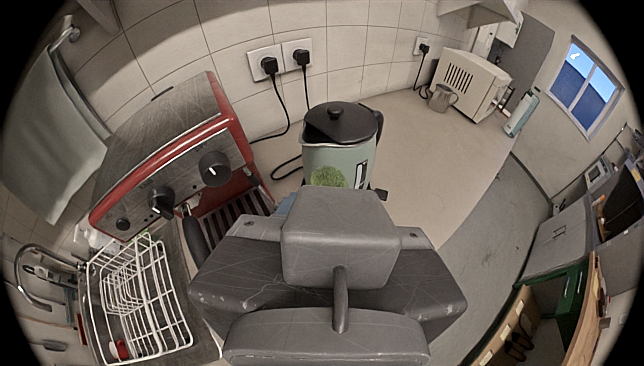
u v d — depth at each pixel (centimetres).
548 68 57.1
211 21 20.1
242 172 34.1
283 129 54.9
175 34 17.8
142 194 11.8
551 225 87.0
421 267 6.0
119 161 11.4
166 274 32.7
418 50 52.1
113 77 14.5
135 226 13.2
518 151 159.4
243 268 5.5
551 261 62.3
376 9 32.6
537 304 66.4
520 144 151.7
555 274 50.6
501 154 50.4
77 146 12.9
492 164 47.4
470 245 119.0
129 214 11.8
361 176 28.5
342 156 24.2
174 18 14.8
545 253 75.6
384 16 35.5
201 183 15.9
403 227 8.7
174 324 25.1
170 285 31.4
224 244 6.5
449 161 47.5
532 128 123.1
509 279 97.9
